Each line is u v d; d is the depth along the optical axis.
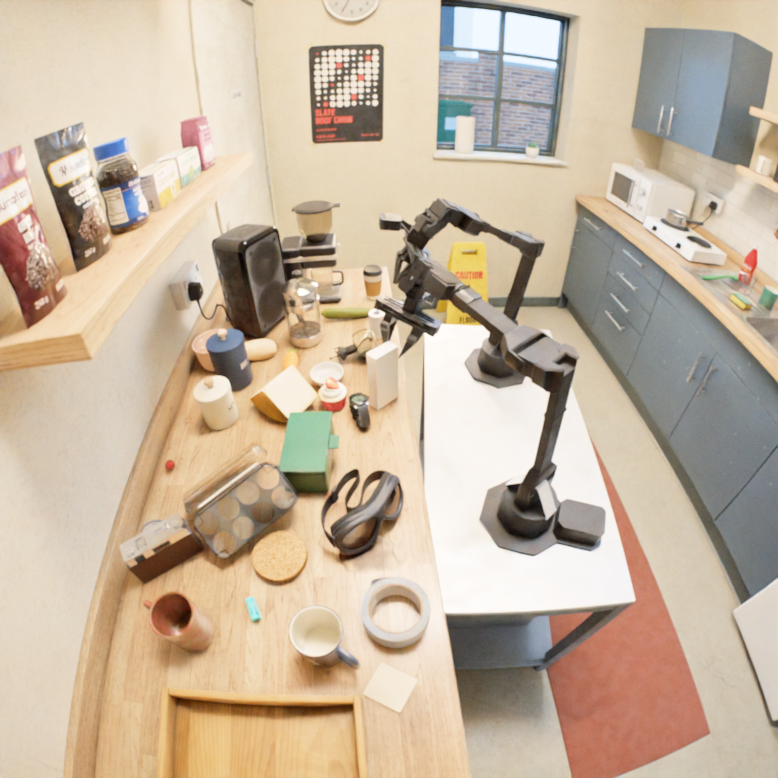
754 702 1.010
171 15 0.771
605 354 2.579
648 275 1.940
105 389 0.702
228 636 0.597
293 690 0.540
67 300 0.439
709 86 1.400
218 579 0.674
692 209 2.119
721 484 1.489
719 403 1.506
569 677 1.242
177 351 1.059
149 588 0.645
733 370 1.409
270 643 0.595
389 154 2.275
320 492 0.824
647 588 1.474
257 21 1.636
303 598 0.659
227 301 1.152
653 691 1.149
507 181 2.441
